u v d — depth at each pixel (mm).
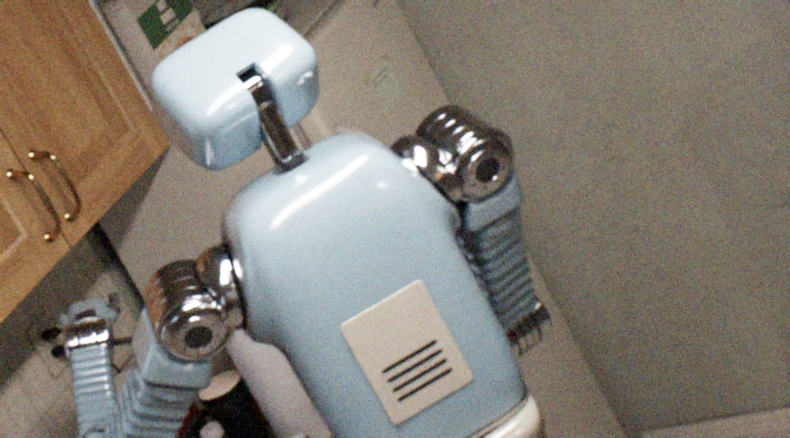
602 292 3082
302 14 2840
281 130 1542
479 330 1512
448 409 1513
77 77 2468
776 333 2934
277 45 1546
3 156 2236
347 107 2569
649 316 3054
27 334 2584
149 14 2653
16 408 2497
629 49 2828
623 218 2986
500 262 1654
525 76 2956
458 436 1522
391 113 2710
